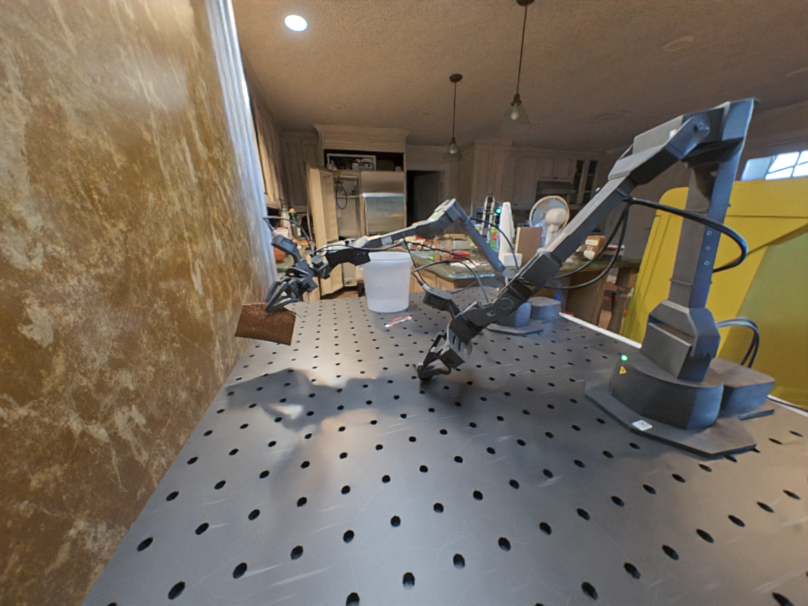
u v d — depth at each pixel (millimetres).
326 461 360
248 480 335
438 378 543
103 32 315
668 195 1367
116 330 291
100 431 261
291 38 1858
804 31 1859
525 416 436
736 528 276
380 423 425
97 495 251
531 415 438
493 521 286
